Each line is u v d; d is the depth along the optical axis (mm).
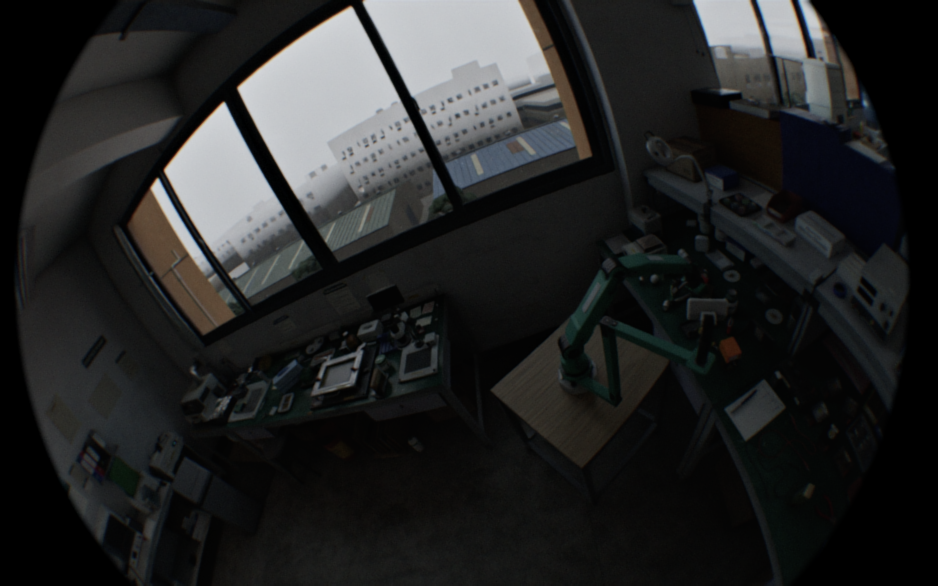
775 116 733
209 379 2228
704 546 786
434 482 1796
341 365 1838
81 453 807
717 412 745
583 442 1011
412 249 1963
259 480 2245
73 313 1311
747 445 595
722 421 711
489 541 1343
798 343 631
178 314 2215
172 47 866
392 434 1997
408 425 2248
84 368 1313
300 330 2313
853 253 418
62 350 1058
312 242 1906
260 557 1490
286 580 1301
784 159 757
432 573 1255
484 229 1904
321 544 1565
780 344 746
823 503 244
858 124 963
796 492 352
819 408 460
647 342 682
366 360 1847
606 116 1497
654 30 1099
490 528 1410
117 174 1380
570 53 1334
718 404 763
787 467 441
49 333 911
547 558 1145
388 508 1722
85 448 884
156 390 2220
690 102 1318
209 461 2217
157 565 957
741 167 1166
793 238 667
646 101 1351
